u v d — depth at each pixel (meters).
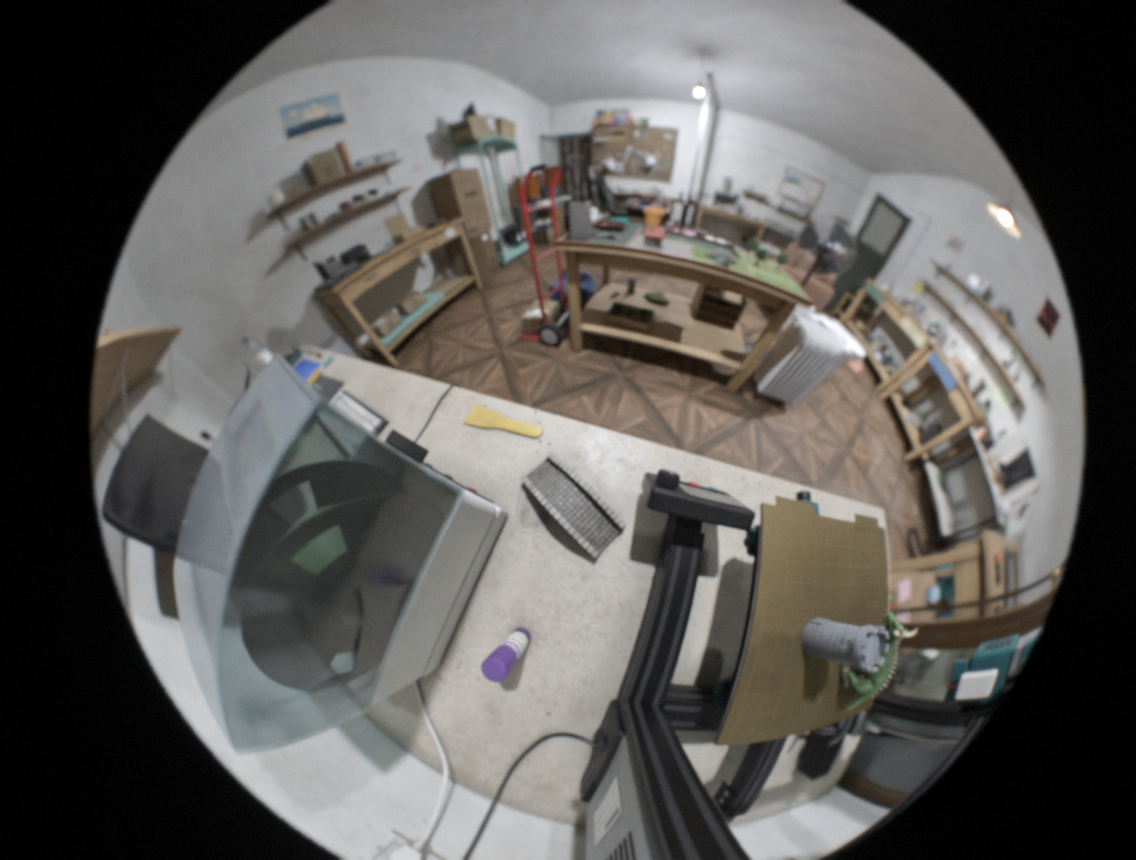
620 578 0.241
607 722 0.127
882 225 0.961
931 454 0.823
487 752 0.106
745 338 1.713
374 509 0.109
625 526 0.276
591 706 0.155
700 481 0.304
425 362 1.593
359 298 1.379
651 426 1.234
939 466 0.733
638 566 0.248
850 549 0.139
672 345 1.285
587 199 3.625
